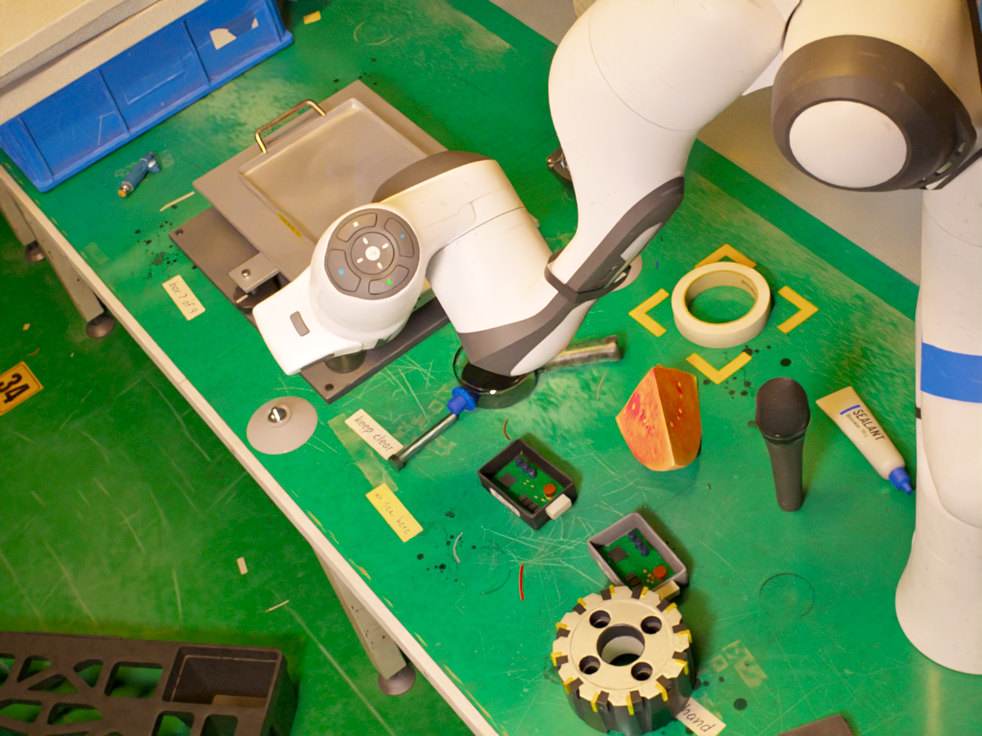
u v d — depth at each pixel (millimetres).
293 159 1903
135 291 1899
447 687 1465
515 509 1562
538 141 1937
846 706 1378
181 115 2107
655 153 1036
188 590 2589
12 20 1907
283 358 1275
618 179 1050
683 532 1528
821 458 1553
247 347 1802
